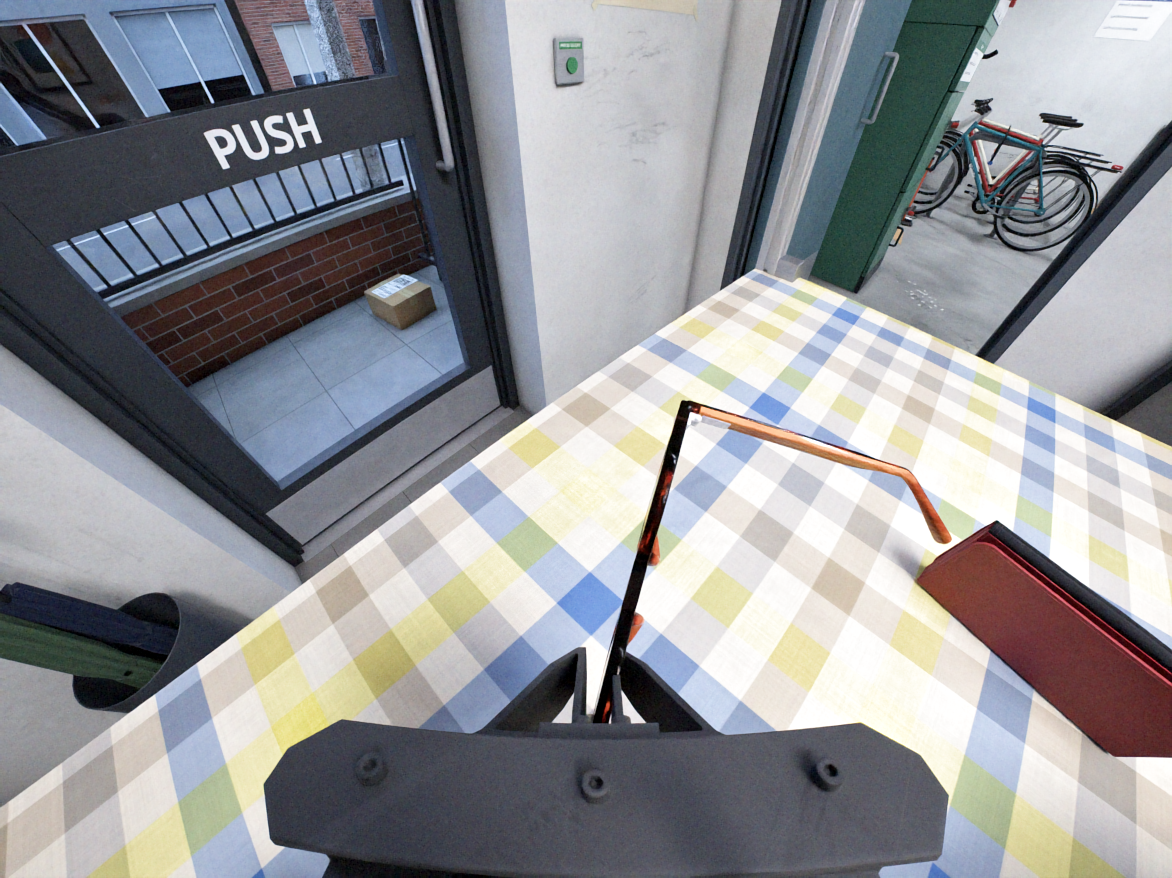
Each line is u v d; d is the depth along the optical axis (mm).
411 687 282
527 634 311
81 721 679
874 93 1432
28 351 490
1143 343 743
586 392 492
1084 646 215
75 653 470
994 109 3321
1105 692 212
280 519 1069
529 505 391
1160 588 296
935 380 506
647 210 1219
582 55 739
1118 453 410
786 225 627
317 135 664
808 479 401
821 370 519
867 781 51
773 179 1274
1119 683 203
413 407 1252
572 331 1301
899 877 195
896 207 1800
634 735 66
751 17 938
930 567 311
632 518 380
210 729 254
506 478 413
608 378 508
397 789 54
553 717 120
